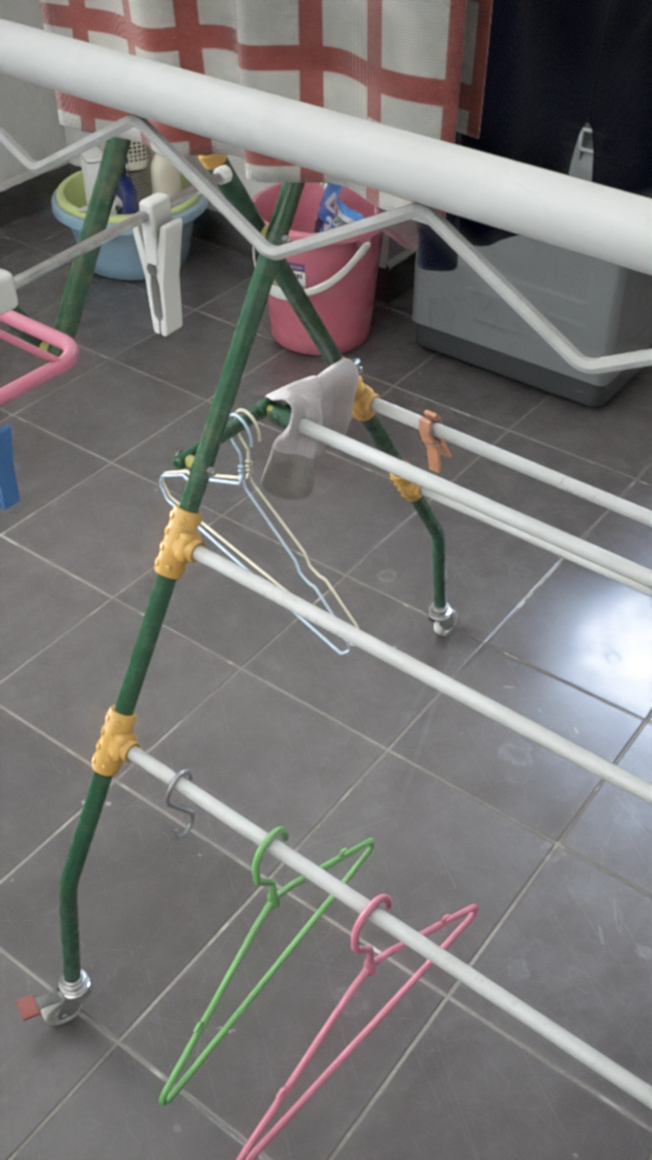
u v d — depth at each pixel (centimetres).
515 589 211.0
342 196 272.8
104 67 33.7
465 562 216.6
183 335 280.3
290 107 30.7
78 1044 145.4
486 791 176.0
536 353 254.6
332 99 55.2
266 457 241.9
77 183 304.7
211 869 165.1
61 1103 139.9
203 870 165.0
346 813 172.7
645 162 137.8
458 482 235.7
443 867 165.6
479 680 193.6
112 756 127.8
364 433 248.9
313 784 176.8
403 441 246.7
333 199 259.0
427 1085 141.7
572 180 27.0
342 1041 145.9
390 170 29.1
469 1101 140.3
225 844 168.4
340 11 52.3
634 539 222.1
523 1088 141.5
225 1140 136.6
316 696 190.6
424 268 127.2
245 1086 141.5
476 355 265.4
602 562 110.4
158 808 173.3
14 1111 139.1
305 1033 146.7
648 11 124.7
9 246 316.5
